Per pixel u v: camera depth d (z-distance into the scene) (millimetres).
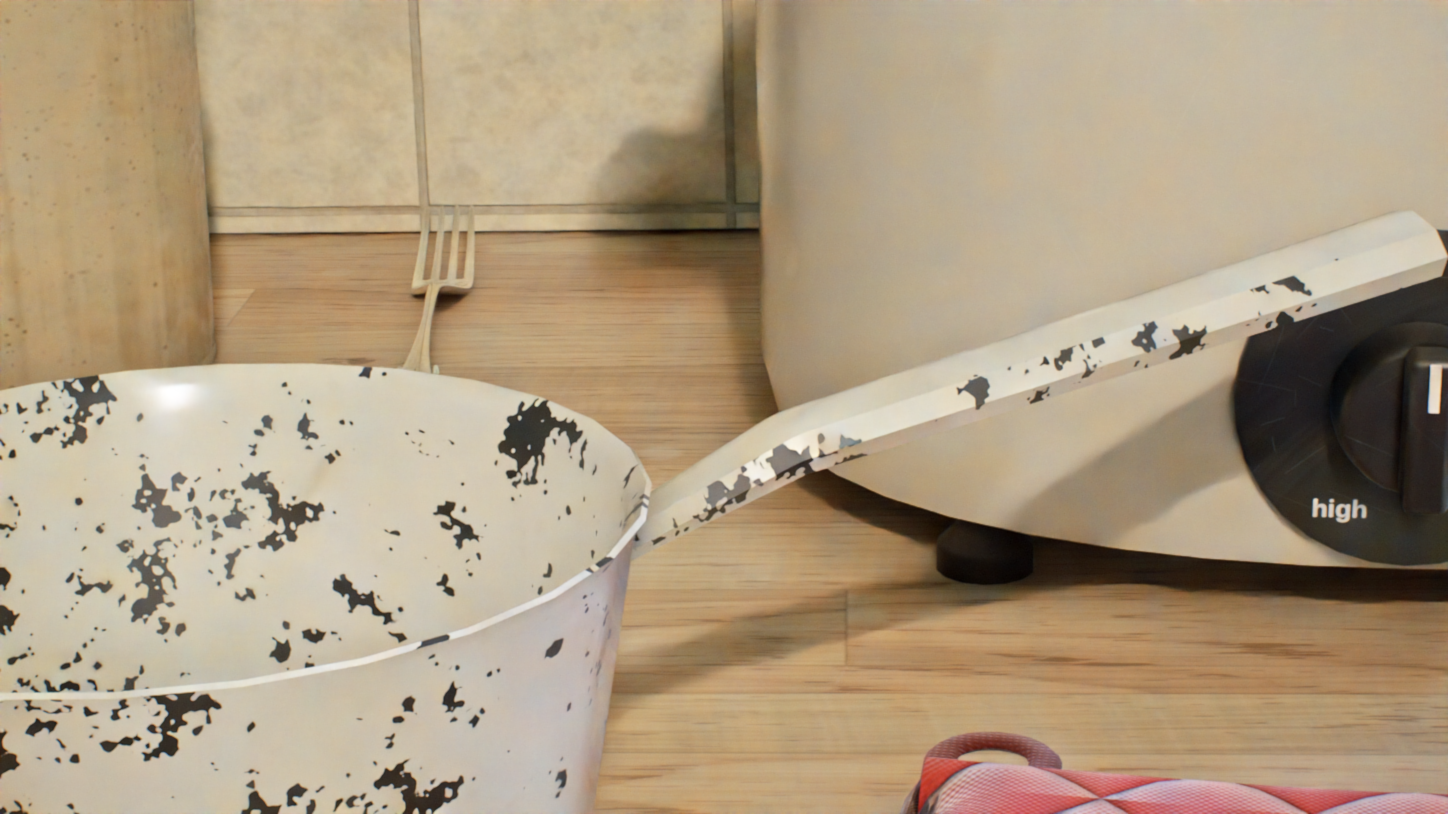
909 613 590
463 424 502
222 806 383
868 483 623
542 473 488
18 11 682
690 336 793
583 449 476
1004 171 569
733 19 887
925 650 571
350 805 391
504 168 906
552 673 412
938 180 580
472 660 394
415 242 904
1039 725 534
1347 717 535
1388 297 549
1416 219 494
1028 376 473
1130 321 480
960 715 539
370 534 514
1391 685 549
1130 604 592
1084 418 576
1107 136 556
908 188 587
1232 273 488
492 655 397
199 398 513
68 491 508
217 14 895
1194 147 550
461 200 910
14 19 682
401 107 902
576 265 872
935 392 471
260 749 380
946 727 534
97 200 707
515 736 409
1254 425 561
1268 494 565
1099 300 567
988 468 592
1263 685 550
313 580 518
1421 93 537
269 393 513
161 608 517
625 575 434
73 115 697
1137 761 518
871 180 594
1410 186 543
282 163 909
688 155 902
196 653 519
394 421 509
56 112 694
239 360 780
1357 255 487
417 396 506
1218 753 521
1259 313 482
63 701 371
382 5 891
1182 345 480
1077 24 552
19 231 697
